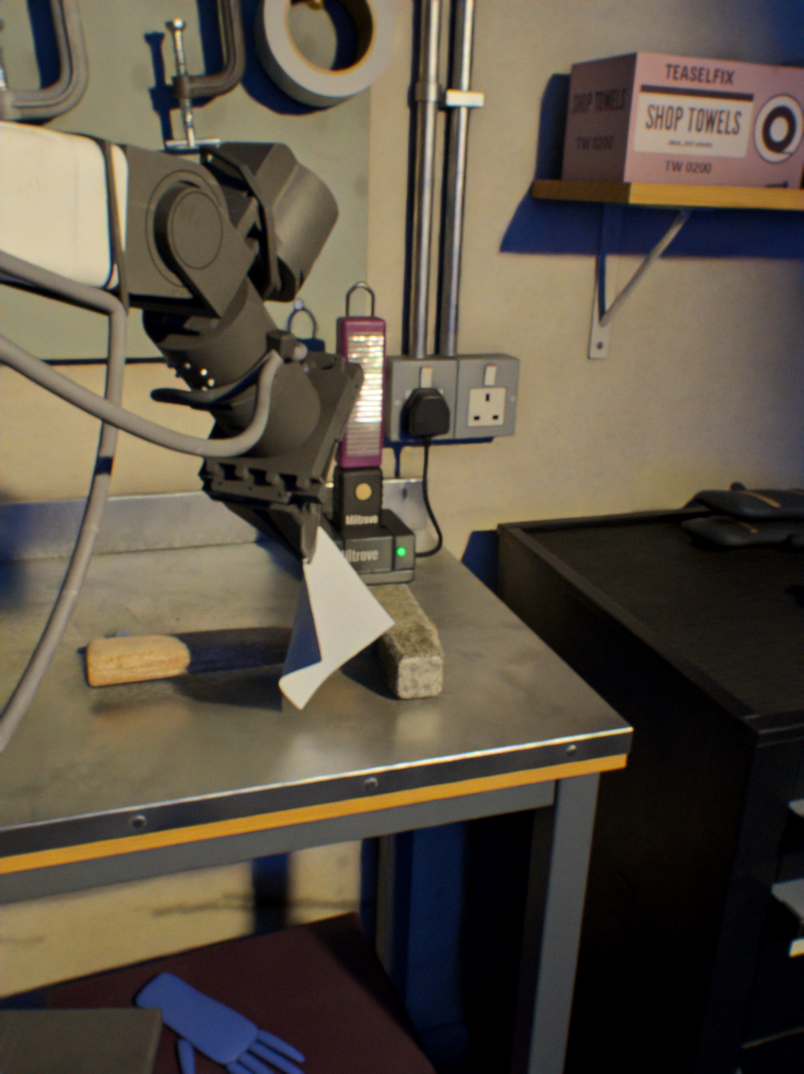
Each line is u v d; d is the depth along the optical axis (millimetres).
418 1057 952
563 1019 817
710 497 1058
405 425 1019
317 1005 1007
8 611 851
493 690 750
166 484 1011
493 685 758
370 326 872
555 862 753
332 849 1240
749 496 1052
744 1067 825
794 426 1250
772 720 703
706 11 1027
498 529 1092
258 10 841
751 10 1042
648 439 1185
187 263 413
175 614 858
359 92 910
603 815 922
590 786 738
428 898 1321
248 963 1058
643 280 1110
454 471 1114
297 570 966
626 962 902
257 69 875
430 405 1002
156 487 1009
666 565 1012
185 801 605
